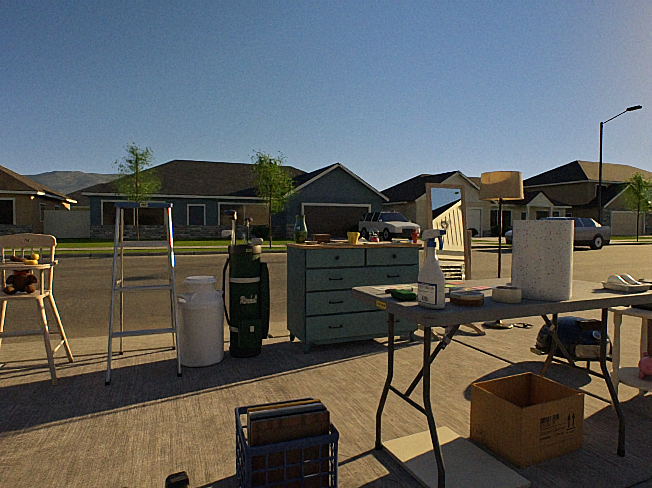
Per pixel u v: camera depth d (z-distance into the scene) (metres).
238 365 2.973
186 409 2.258
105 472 1.671
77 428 2.030
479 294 1.453
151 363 2.999
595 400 2.382
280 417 1.430
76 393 2.451
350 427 2.069
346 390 2.534
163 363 3.002
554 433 1.783
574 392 1.894
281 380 2.692
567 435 1.819
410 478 1.649
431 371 2.868
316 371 2.861
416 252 3.541
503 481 1.592
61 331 2.922
